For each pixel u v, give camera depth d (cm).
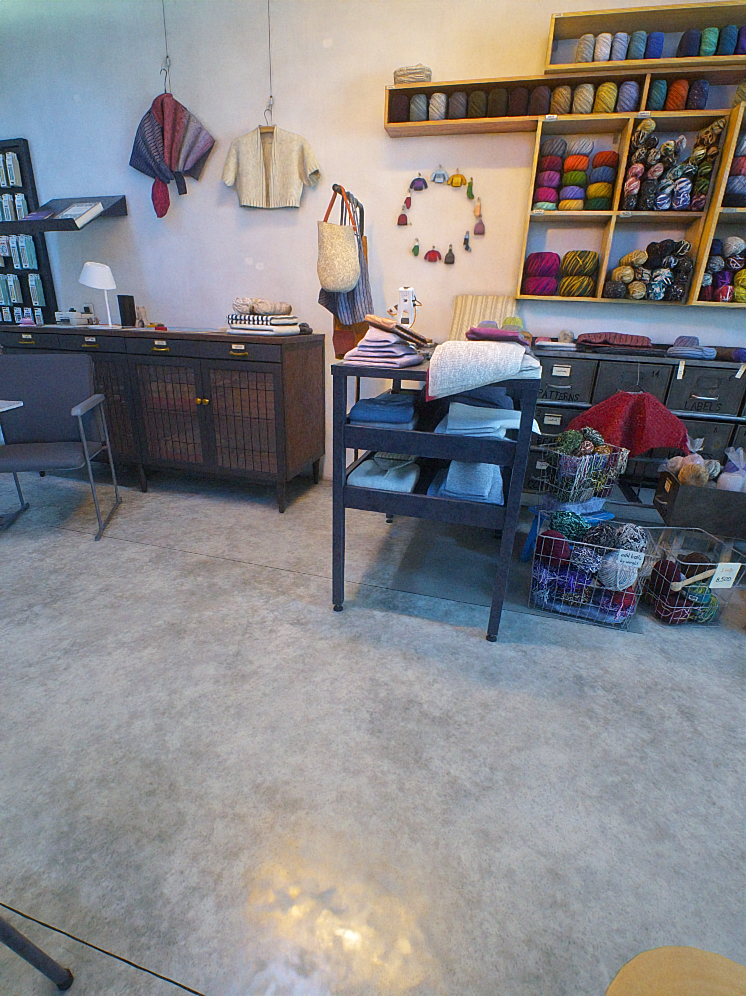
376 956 89.0
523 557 239.1
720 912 96.9
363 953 89.4
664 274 223.0
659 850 108.9
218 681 155.4
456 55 235.2
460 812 116.7
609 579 183.7
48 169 315.9
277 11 248.5
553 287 247.9
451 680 159.8
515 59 229.5
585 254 236.4
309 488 326.7
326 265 223.9
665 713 148.5
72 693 147.7
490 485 177.7
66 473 338.1
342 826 112.5
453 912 96.4
